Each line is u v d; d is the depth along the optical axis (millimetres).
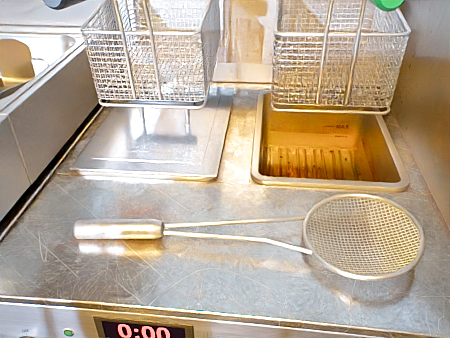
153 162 662
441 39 584
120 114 803
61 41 838
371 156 793
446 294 452
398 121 754
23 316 485
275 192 604
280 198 593
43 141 641
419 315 432
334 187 609
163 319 457
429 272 477
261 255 504
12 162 567
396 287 461
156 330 464
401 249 507
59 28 873
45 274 490
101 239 535
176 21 822
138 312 453
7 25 896
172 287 468
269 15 800
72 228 554
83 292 467
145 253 512
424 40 647
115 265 498
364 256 487
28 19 884
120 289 468
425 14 649
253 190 610
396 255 475
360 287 462
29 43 849
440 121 573
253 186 618
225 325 449
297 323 430
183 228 547
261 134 791
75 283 477
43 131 640
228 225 549
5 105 568
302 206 577
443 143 560
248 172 647
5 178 553
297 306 443
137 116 792
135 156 676
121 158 672
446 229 533
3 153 547
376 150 759
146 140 717
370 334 424
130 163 662
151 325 461
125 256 509
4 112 556
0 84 867
